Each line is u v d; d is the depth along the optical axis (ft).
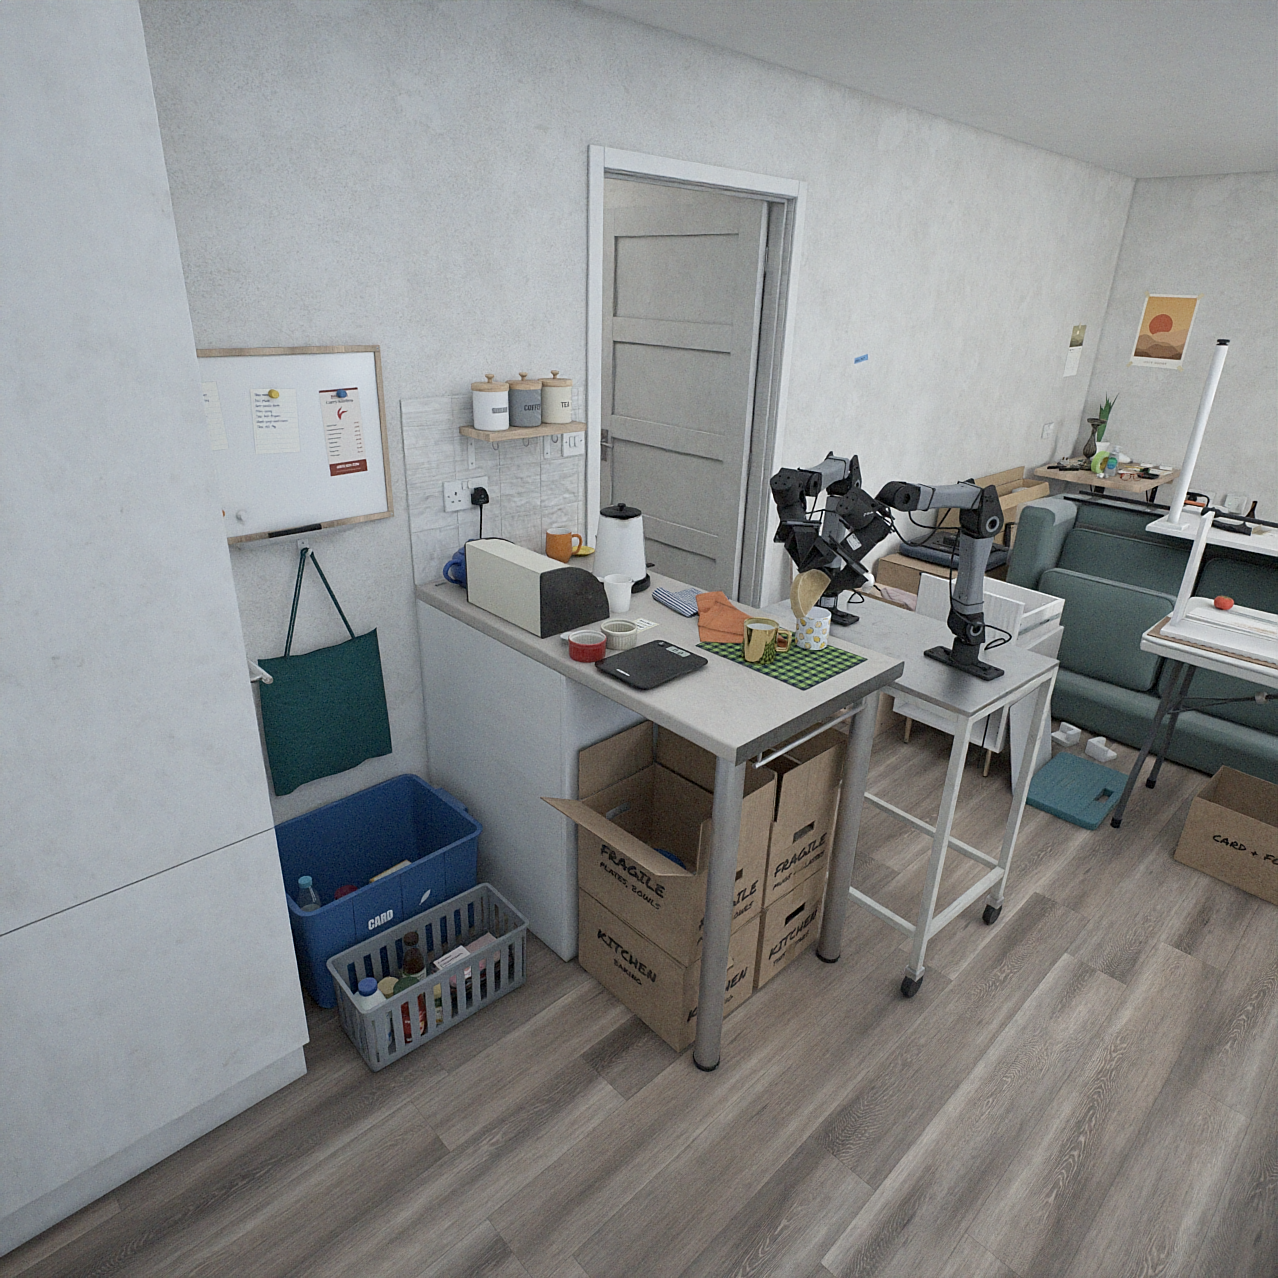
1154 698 11.442
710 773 6.931
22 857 4.374
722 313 10.880
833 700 5.921
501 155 7.153
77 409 3.962
